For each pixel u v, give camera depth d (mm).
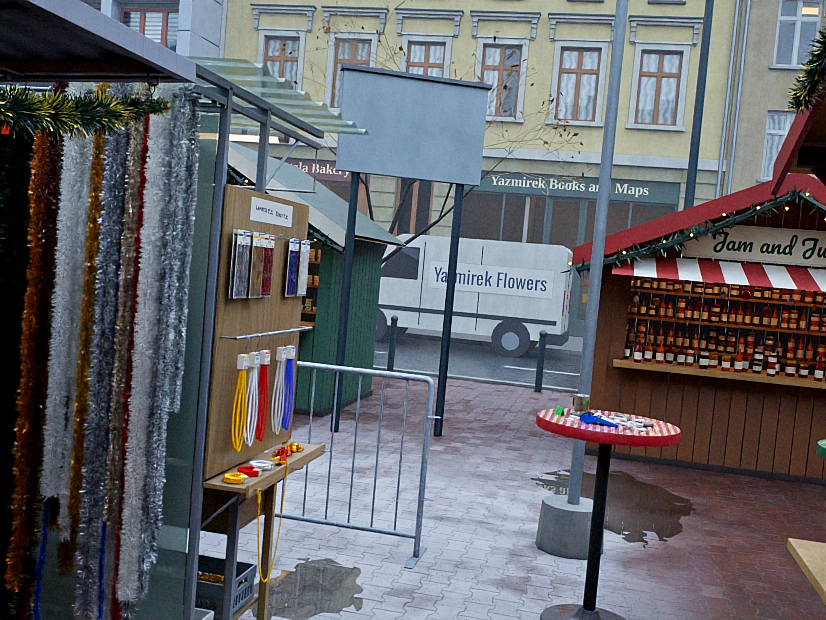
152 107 2060
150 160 2772
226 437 3158
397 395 11770
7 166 2926
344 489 6644
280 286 3532
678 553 5746
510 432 9699
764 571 5523
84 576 2876
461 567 5105
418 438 8898
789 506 7338
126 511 2809
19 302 2977
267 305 3417
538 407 11795
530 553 5476
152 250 2768
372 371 5213
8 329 2949
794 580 5396
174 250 2771
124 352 2826
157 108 2082
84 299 2848
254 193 3191
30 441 2902
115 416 2837
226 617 3394
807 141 2794
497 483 7255
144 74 2095
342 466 7382
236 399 3212
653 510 6818
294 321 3729
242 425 3140
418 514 5176
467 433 9417
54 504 3048
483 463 7979
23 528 2953
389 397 11530
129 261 2817
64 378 2892
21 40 1963
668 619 4575
